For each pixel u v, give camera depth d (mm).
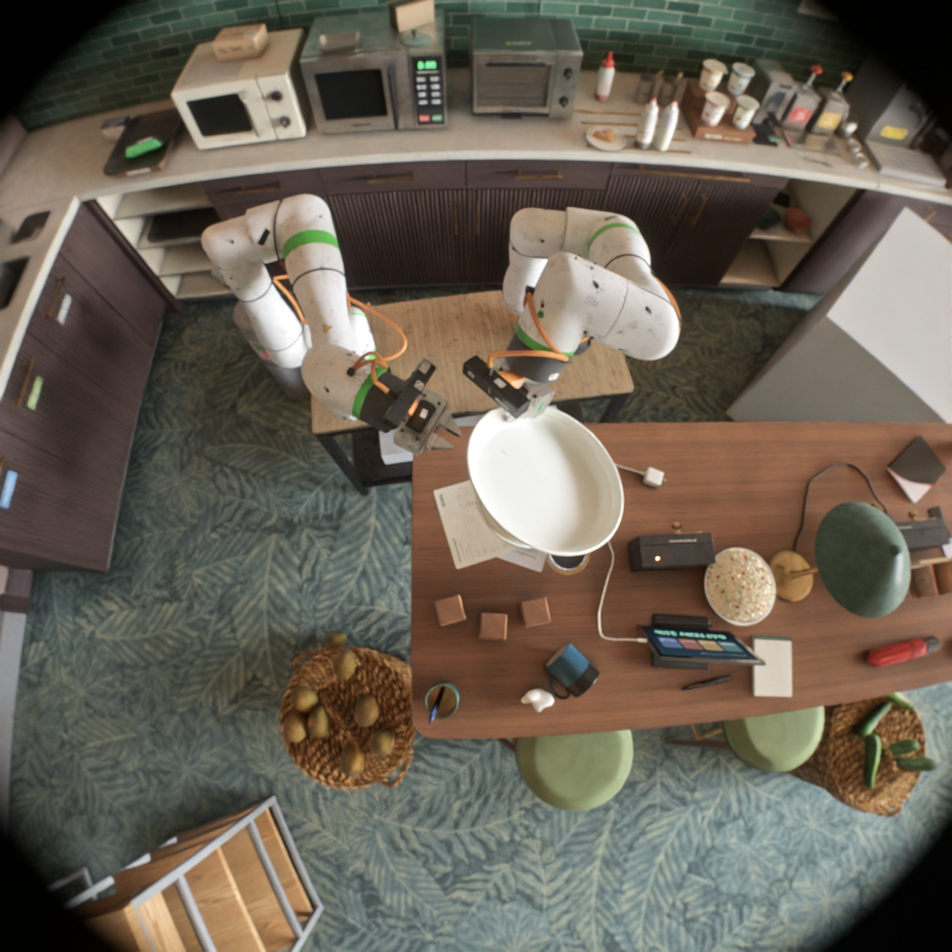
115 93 1788
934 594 1057
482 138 1702
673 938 1581
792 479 1264
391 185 1857
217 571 2076
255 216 951
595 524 829
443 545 1210
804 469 1273
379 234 2111
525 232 993
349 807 1768
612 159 1704
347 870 1687
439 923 1621
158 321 2376
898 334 1531
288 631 1995
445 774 1813
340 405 822
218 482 2213
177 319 2529
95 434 1926
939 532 1116
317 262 950
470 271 2369
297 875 1675
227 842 1502
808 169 1689
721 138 1705
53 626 1981
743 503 1242
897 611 1139
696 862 1681
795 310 2544
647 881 1663
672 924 1601
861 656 1104
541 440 889
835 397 1747
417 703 1089
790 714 1273
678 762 1815
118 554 2097
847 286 1633
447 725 1073
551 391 801
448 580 1182
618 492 848
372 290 2570
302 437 2286
